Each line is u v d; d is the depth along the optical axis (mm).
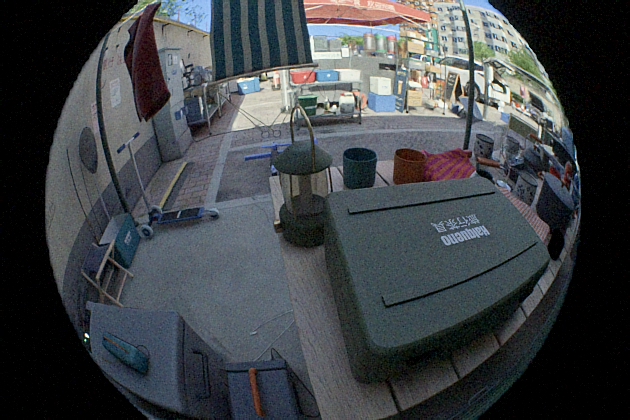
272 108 4314
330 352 269
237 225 1603
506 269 199
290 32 1166
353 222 291
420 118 3562
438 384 199
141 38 762
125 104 1619
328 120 3408
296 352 891
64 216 720
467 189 336
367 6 2948
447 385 192
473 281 199
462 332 176
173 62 2216
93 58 631
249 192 1930
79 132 875
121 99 1512
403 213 298
